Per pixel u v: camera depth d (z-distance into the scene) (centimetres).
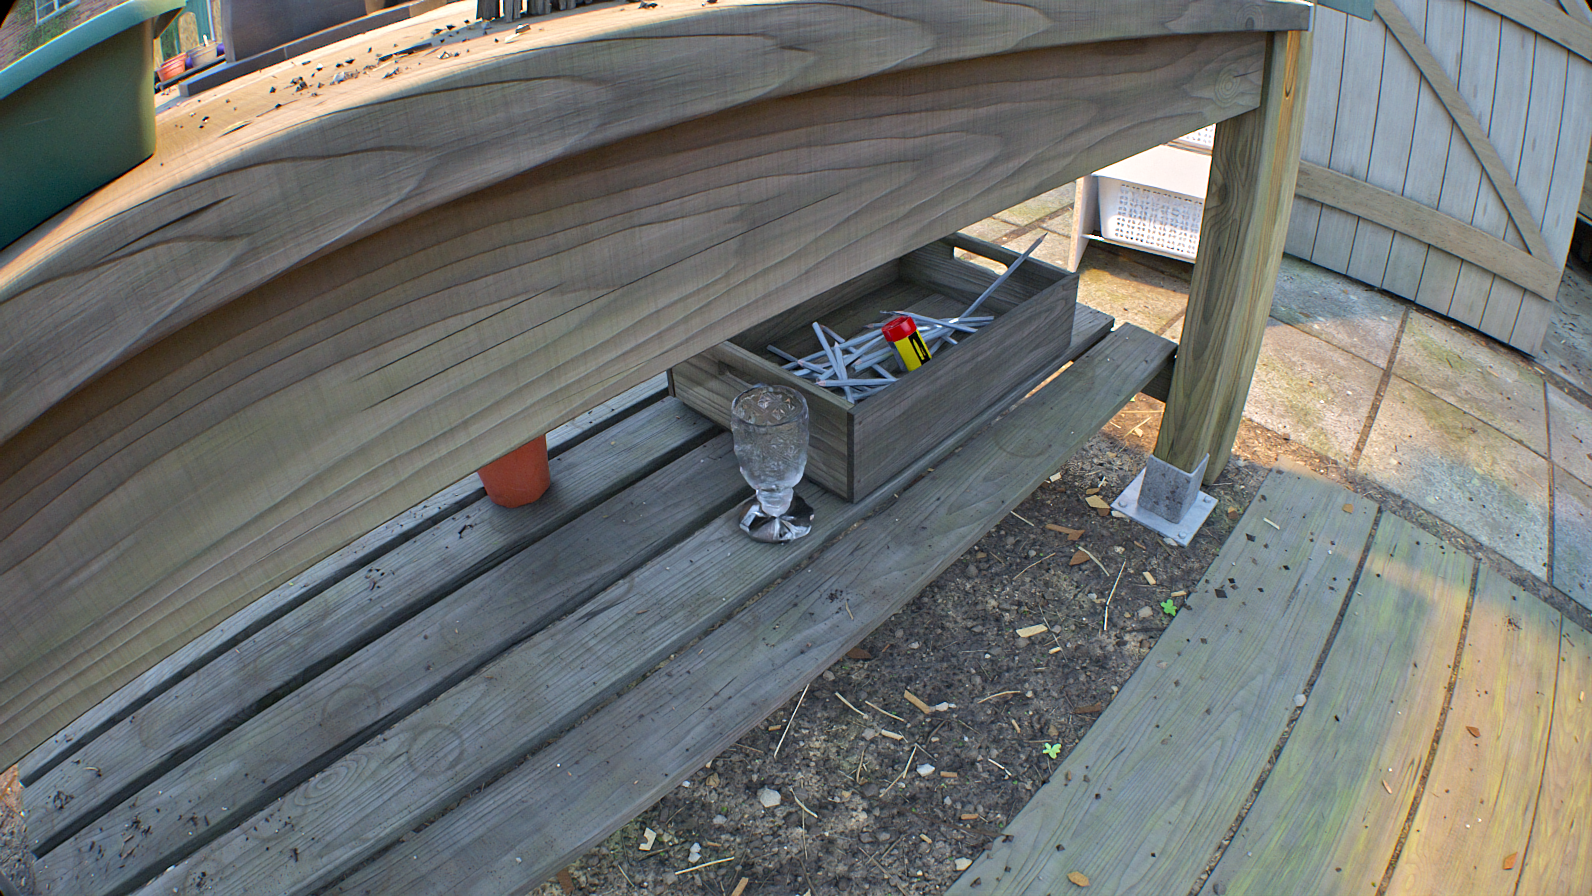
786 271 36.5
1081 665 100.3
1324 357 159.6
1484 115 139.1
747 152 31.9
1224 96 69.7
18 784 73.3
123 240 13.5
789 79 26.9
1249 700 92.4
